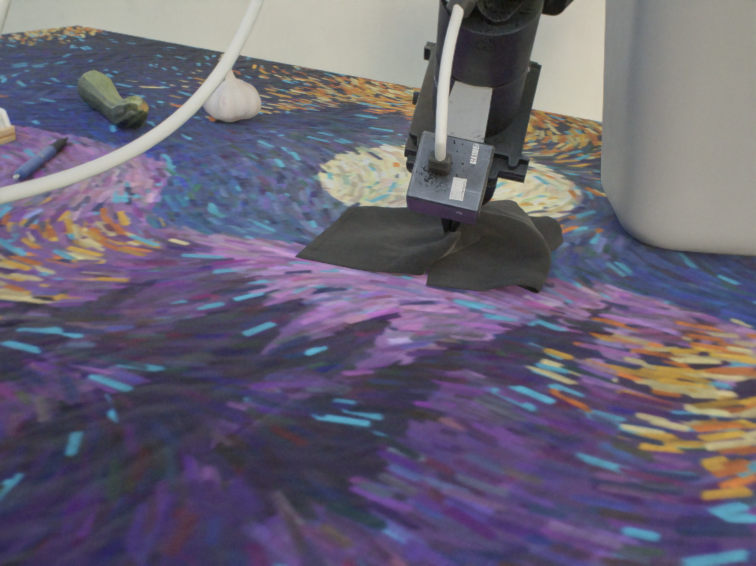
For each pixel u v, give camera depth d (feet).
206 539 1.183
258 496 1.271
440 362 1.661
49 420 1.417
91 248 2.068
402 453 1.387
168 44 4.589
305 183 2.601
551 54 4.222
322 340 1.715
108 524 1.200
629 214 2.213
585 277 2.071
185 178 2.582
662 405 1.562
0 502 1.229
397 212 2.332
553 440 1.443
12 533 1.173
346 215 2.321
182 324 1.744
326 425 1.447
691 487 1.347
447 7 1.508
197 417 1.448
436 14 4.476
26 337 1.662
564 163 2.946
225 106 3.107
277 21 5.021
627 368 1.679
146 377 1.554
